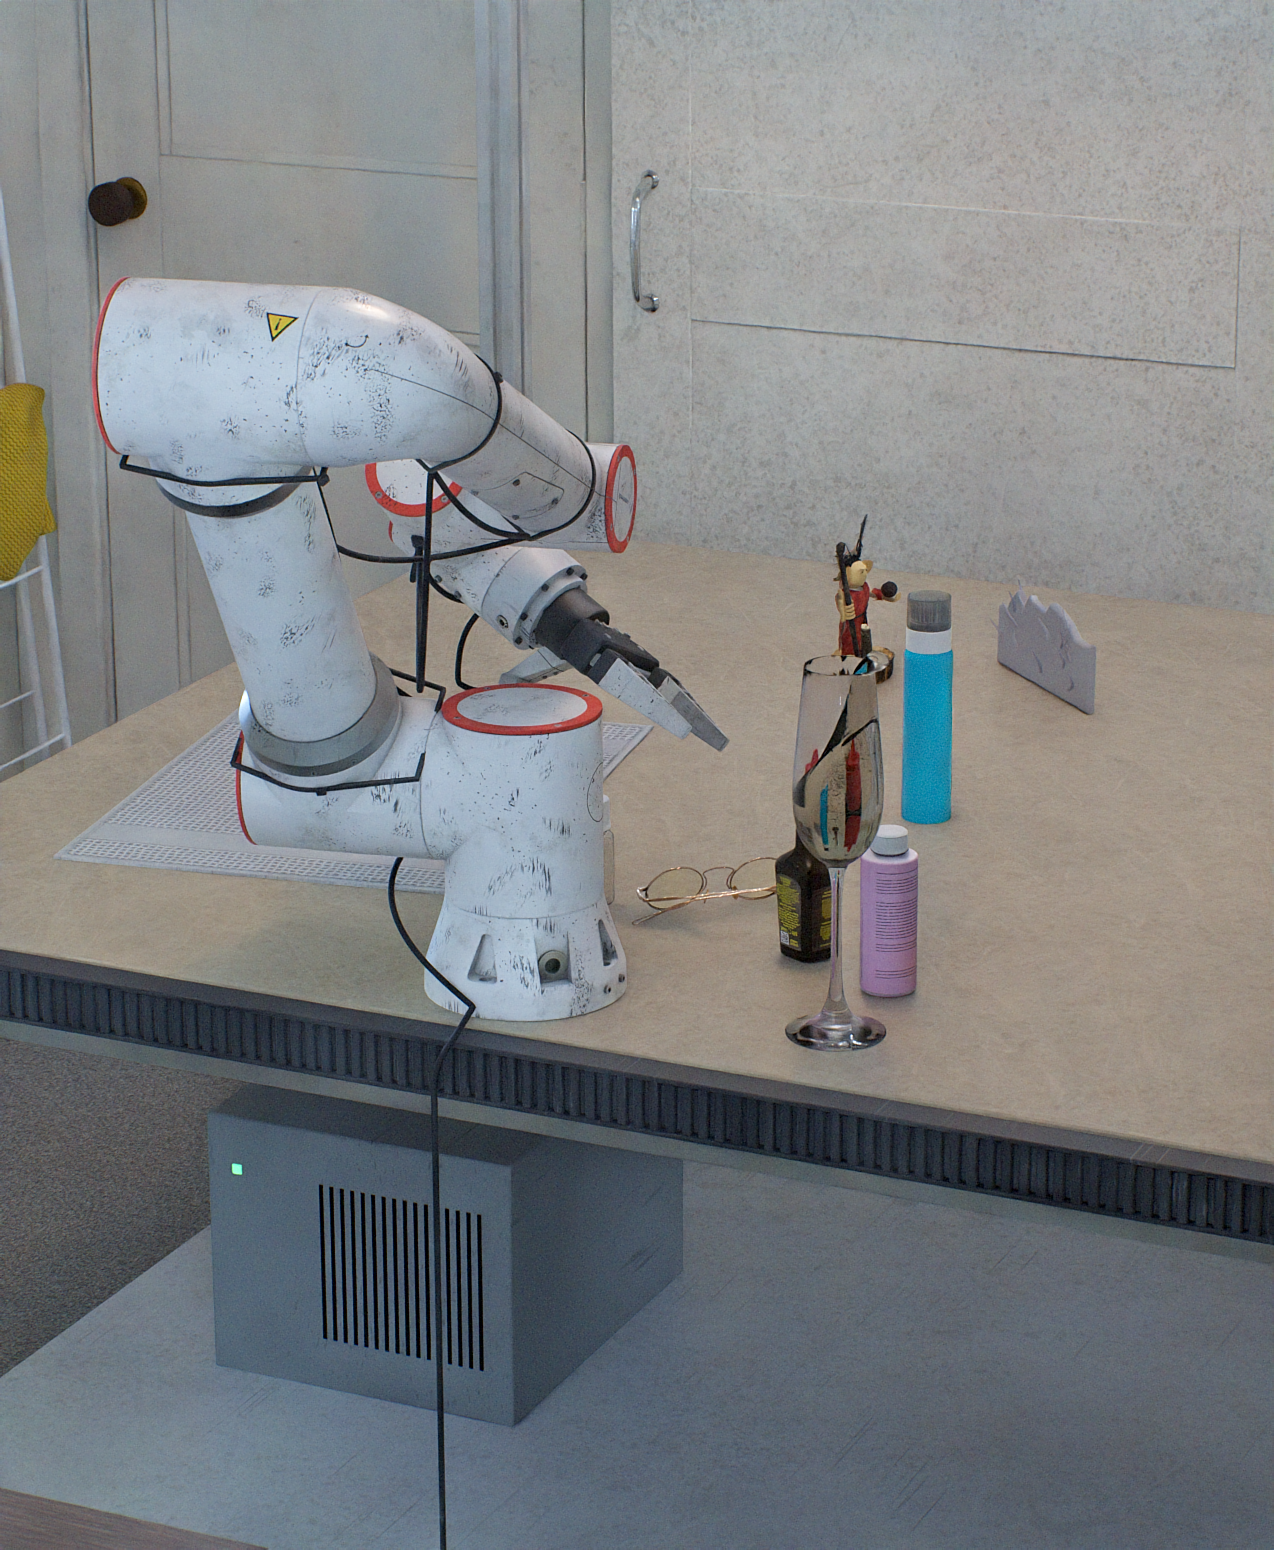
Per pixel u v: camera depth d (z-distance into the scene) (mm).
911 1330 3868
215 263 4953
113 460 5080
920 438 4557
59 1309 4476
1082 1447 3652
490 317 4387
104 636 5146
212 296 2848
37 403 5003
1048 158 4416
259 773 3152
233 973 3252
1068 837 3542
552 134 4739
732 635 4101
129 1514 3545
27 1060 5128
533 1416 3710
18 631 5199
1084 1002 3189
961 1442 3661
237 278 4947
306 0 4826
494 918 3153
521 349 4410
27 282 5059
